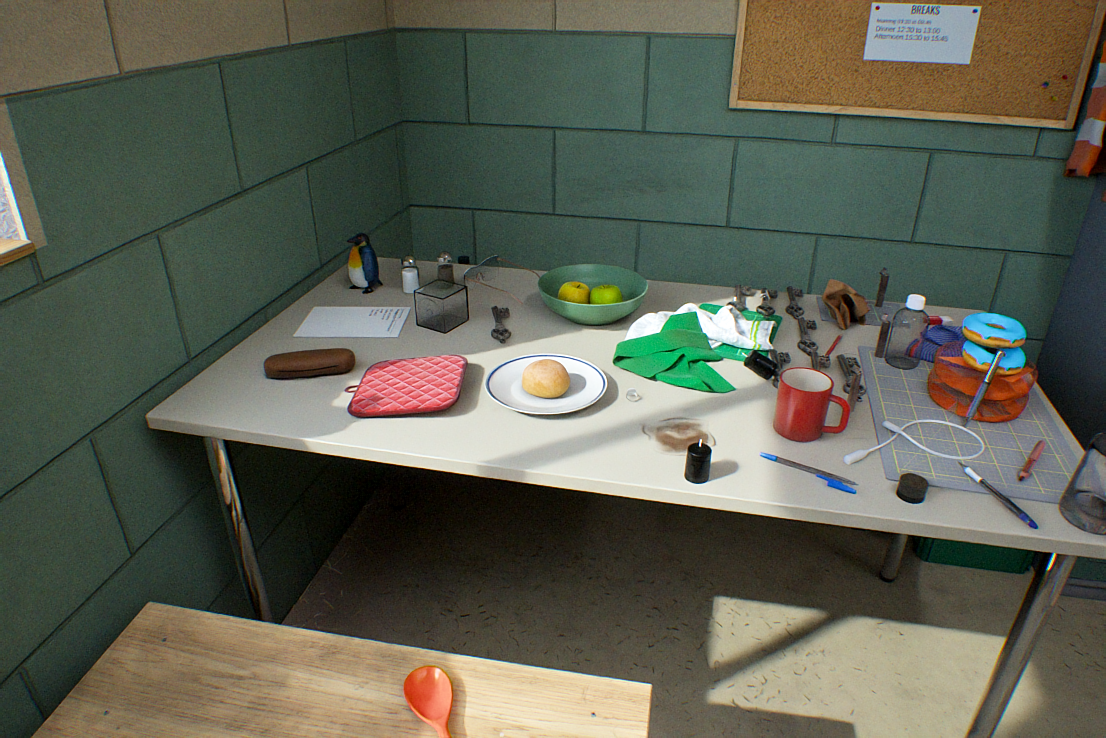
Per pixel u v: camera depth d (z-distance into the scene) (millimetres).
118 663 1113
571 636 1746
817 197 1990
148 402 1254
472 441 1149
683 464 1100
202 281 1360
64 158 1030
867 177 1938
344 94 1793
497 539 2045
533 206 2174
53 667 1099
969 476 1069
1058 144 1800
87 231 1086
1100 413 1692
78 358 1096
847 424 1200
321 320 1532
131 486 1233
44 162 998
